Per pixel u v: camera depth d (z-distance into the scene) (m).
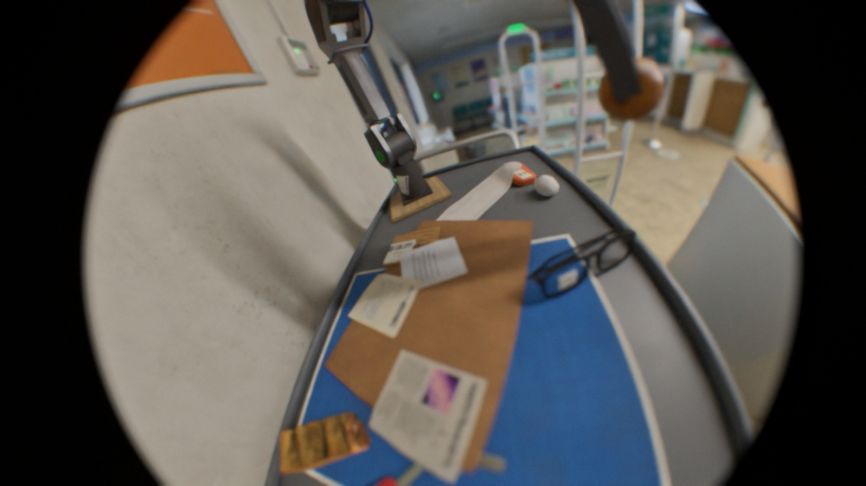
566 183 0.300
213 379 0.153
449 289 0.219
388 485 0.097
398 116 0.324
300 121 0.401
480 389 0.134
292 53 0.324
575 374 0.121
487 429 0.111
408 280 0.251
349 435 0.127
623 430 0.080
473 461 0.096
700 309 0.418
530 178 0.324
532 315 0.168
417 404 0.139
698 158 1.264
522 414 0.116
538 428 0.105
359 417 0.147
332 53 0.203
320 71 0.450
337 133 0.568
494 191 0.355
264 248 0.288
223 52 0.162
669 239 0.903
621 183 1.448
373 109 0.288
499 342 0.158
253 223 0.271
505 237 0.248
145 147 0.090
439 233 0.308
